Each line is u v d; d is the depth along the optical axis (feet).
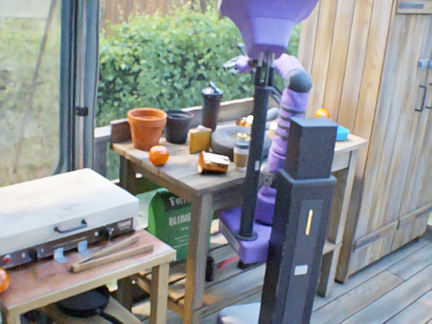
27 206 6.244
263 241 7.044
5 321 5.365
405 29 9.184
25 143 15.300
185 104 18.812
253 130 6.616
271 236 7.009
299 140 6.363
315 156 6.478
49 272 5.853
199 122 9.128
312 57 10.105
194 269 7.485
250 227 7.027
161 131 7.961
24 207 6.215
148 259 6.295
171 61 17.541
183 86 19.520
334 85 9.884
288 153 6.618
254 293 10.134
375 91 9.325
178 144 8.308
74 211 6.251
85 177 7.110
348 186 9.434
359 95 9.583
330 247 9.654
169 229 8.528
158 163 7.400
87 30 7.321
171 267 8.653
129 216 6.667
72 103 7.596
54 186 6.785
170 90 18.019
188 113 8.452
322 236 6.860
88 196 6.628
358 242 10.226
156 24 18.114
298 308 7.143
